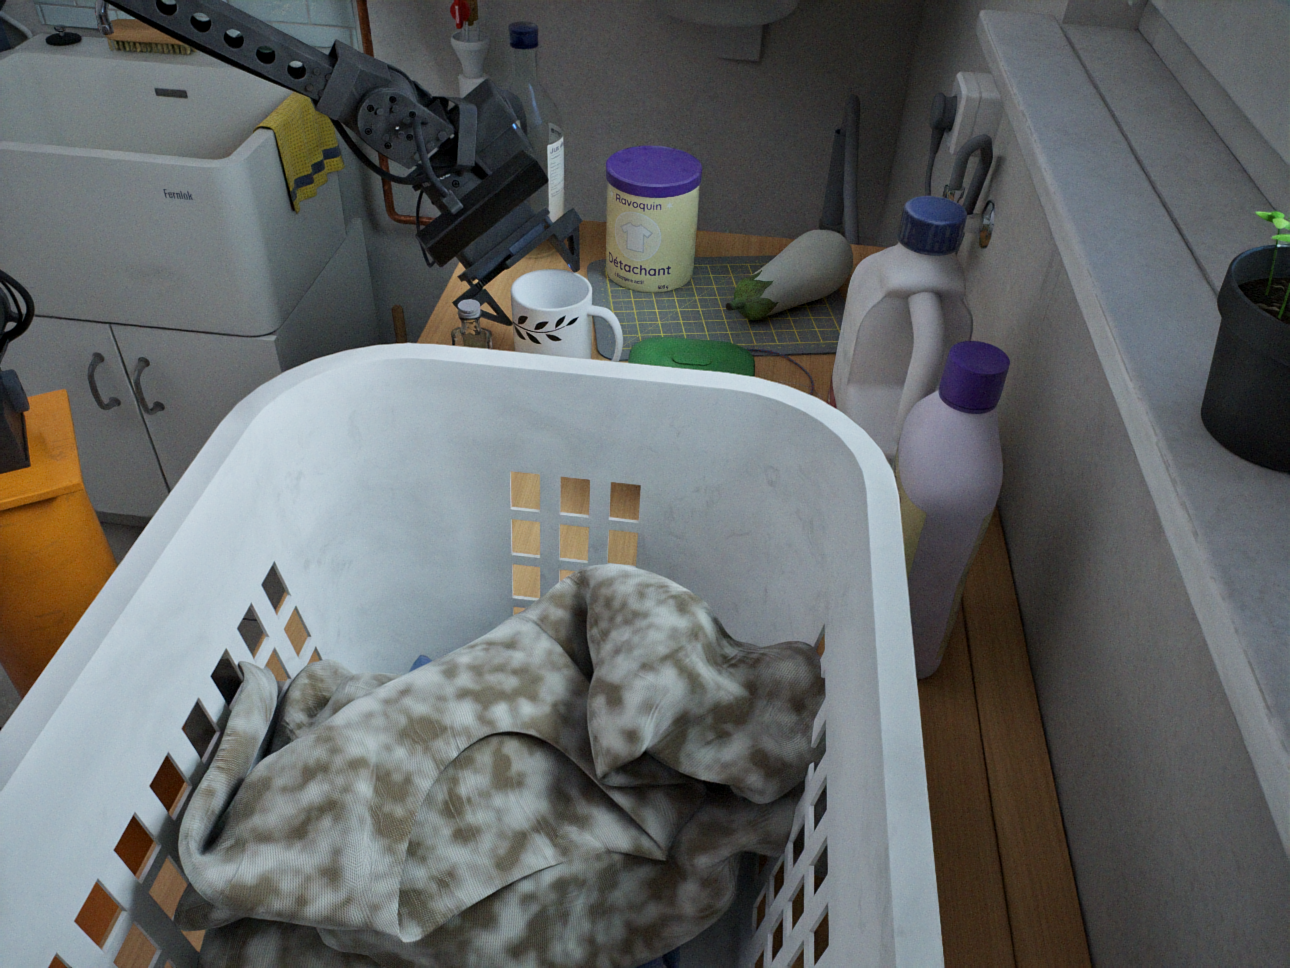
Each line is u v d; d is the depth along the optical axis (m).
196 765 0.540
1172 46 0.842
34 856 0.429
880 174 1.967
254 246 1.638
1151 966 0.568
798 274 1.162
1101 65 0.850
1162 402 0.490
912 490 0.697
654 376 0.647
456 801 0.529
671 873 0.563
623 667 0.554
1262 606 0.392
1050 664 0.782
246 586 0.589
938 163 1.471
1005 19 0.935
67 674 0.457
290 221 1.742
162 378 1.823
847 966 0.424
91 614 0.483
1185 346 0.529
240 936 0.522
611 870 0.542
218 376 1.805
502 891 0.508
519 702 0.570
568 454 0.677
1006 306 1.019
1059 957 0.642
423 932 0.468
